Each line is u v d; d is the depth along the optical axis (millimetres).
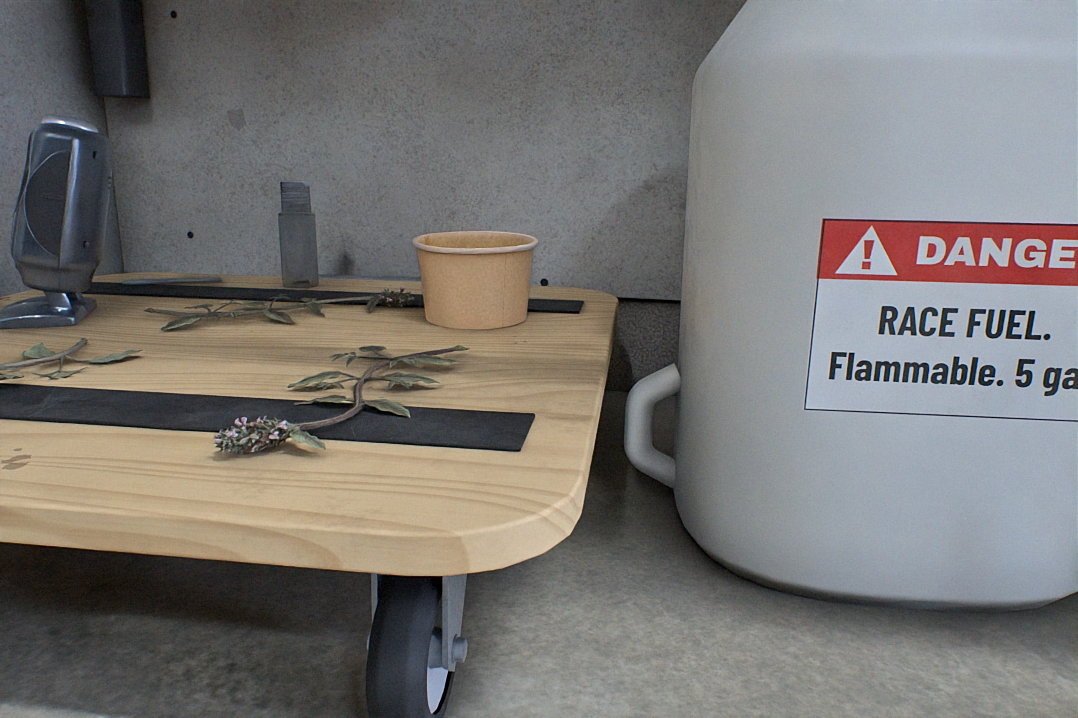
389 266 889
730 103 438
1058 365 407
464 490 326
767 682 396
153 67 888
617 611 455
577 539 538
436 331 604
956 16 382
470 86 823
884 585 449
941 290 404
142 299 710
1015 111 381
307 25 842
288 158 882
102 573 487
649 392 558
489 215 852
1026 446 423
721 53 453
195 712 370
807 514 450
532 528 305
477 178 845
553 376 490
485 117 828
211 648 417
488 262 594
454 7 807
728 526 480
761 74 416
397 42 827
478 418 404
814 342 417
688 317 520
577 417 416
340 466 348
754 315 442
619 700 382
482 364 514
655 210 816
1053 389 410
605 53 789
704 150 473
